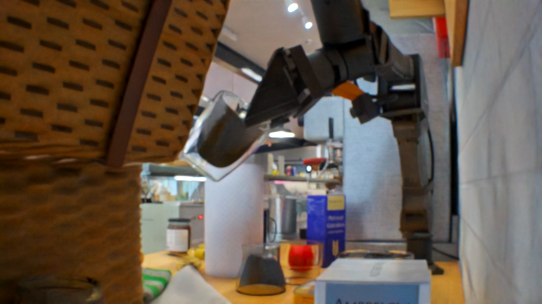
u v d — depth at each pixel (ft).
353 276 0.799
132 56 1.207
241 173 2.974
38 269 1.144
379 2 4.055
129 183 1.530
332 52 1.876
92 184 1.345
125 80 1.217
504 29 0.887
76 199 1.289
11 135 0.923
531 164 0.710
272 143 49.467
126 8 1.126
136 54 1.189
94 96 1.123
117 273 1.437
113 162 1.235
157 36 1.233
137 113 1.298
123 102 1.200
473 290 1.780
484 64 1.358
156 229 12.414
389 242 3.710
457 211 3.747
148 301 2.050
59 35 0.951
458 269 2.965
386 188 3.752
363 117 1.945
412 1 2.592
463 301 2.074
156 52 1.286
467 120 2.360
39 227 1.141
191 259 3.174
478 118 1.711
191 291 2.260
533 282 0.645
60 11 0.928
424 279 0.738
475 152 1.916
